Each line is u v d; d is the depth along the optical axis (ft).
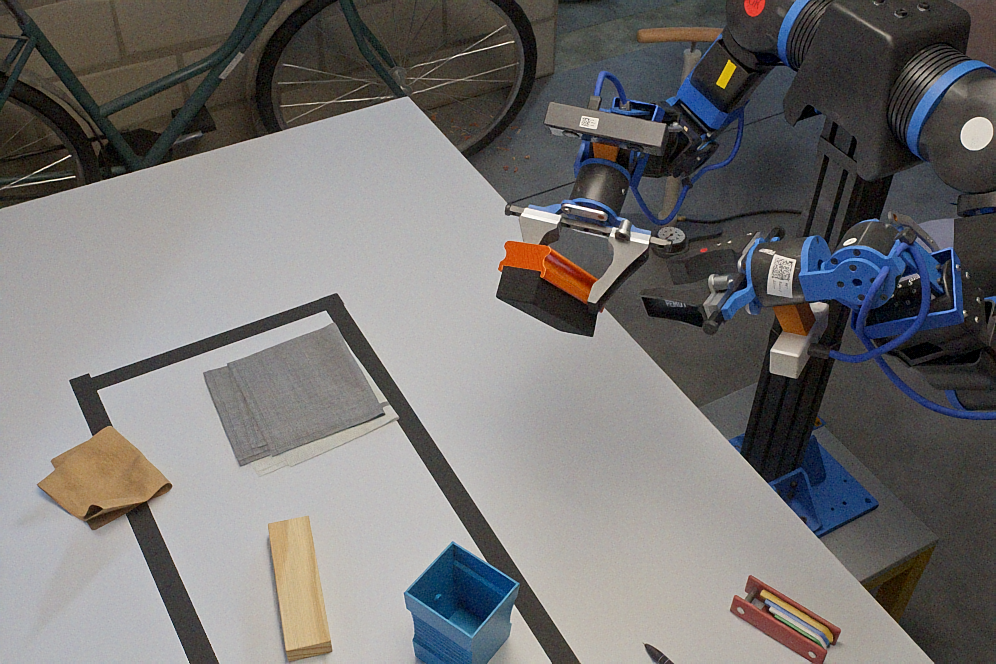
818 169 3.980
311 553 3.852
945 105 3.348
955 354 3.089
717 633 3.729
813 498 5.036
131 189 5.496
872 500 5.198
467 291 4.977
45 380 4.537
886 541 5.068
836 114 3.688
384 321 4.825
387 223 5.328
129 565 3.891
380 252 5.168
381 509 4.085
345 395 4.461
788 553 3.969
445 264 5.111
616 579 3.879
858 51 3.506
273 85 8.405
